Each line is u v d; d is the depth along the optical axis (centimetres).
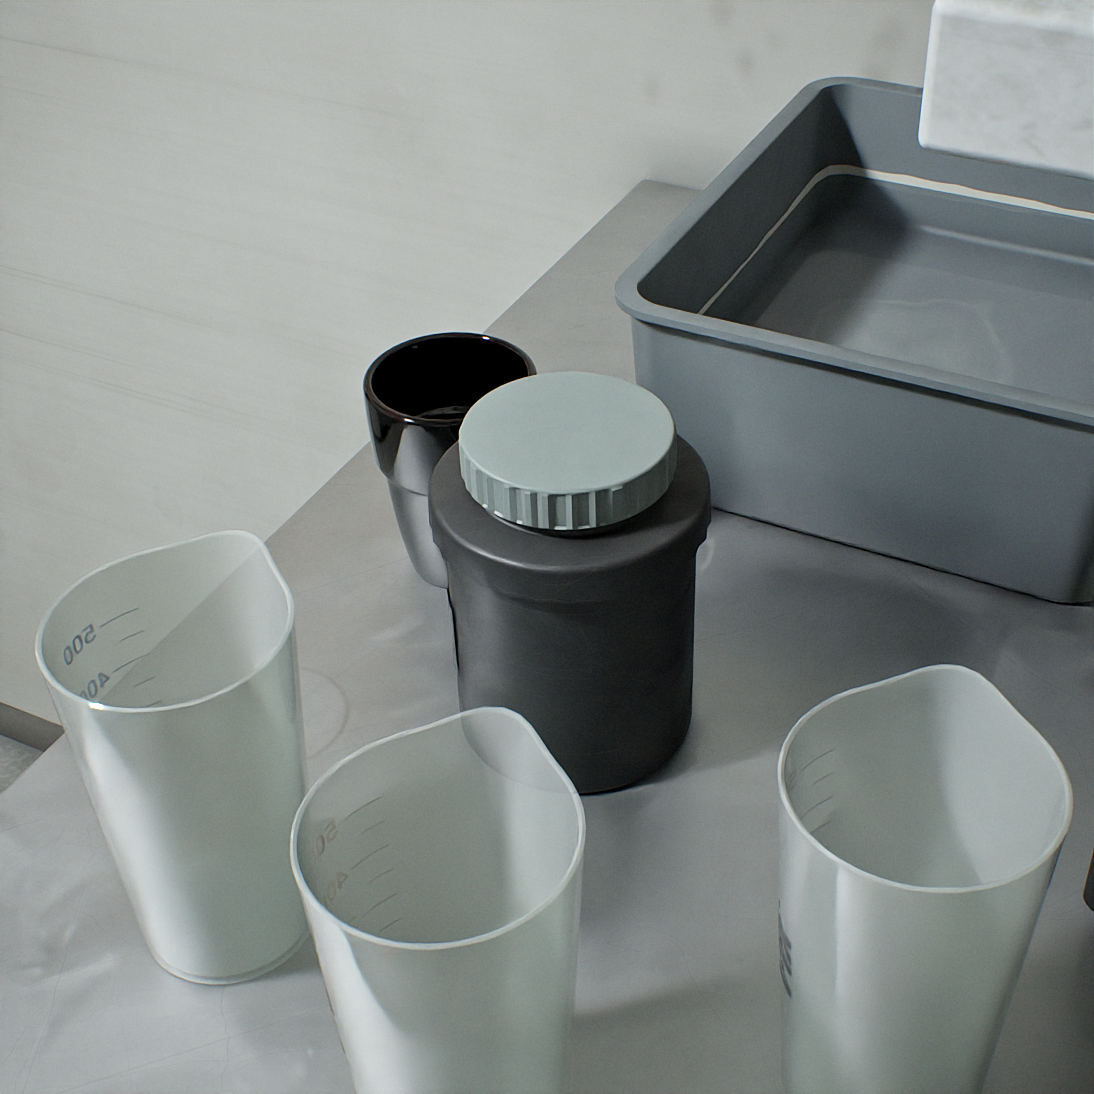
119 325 151.0
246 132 131.0
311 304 138.3
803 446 79.9
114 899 66.4
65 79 136.9
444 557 65.0
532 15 113.2
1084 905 64.8
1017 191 97.6
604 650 65.2
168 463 158.9
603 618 64.2
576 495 61.7
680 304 86.3
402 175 126.2
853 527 81.5
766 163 92.9
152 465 160.3
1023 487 75.4
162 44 129.9
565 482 61.9
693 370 80.2
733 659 76.5
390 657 77.3
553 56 114.2
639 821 68.9
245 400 148.8
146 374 153.1
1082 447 72.6
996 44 20.0
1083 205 96.2
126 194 141.1
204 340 146.8
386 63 121.0
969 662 75.9
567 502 61.8
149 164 137.9
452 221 126.4
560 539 63.1
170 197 138.9
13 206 148.6
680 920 64.8
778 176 95.1
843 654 76.6
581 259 106.9
